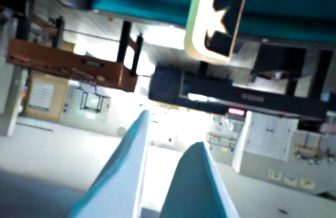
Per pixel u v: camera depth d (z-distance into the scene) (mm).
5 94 5021
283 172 6126
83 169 3845
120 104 7818
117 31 3471
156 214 2253
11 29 3445
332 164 6004
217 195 56
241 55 3320
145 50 4192
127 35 2668
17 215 2283
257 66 2208
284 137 6131
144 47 4002
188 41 398
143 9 660
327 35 602
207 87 2519
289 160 6116
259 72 2157
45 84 5159
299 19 623
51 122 8105
